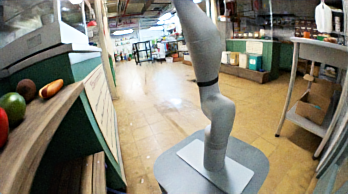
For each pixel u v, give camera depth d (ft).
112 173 1.847
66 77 1.168
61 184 0.976
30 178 0.217
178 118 4.784
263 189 1.877
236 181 1.375
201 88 1.297
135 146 3.584
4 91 0.665
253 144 3.085
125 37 31.325
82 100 1.365
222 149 1.400
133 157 3.186
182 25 0.960
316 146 2.259
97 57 3.270
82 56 1.679
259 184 1.265
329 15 2.288
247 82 7.616
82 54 1.691
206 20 0.897
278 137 3.073
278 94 5.584
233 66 8.923
